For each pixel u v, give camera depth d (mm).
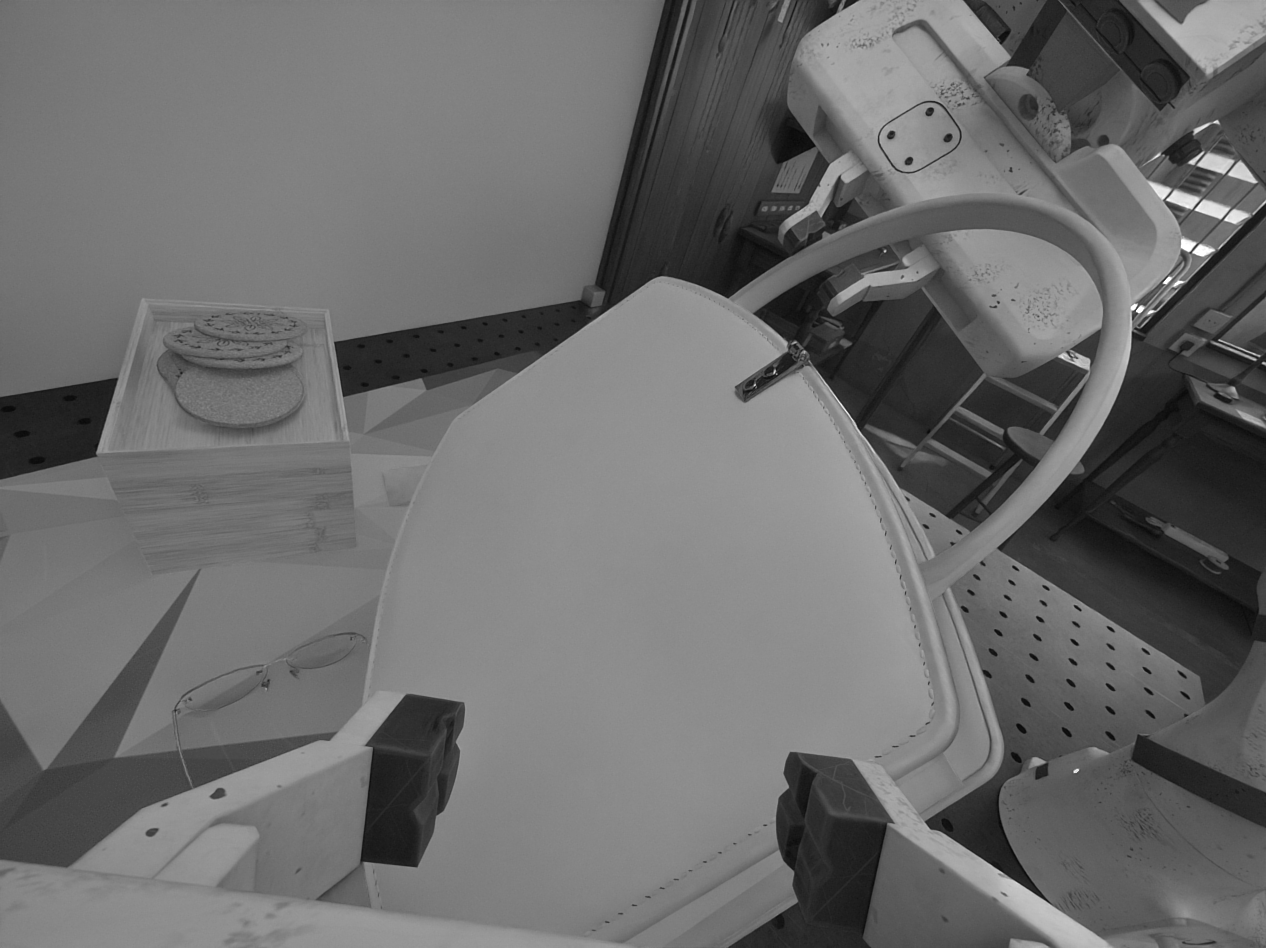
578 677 196
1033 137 240
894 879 73
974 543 159
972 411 3236
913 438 3243
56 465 560
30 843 351
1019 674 720
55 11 479
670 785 156
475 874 178
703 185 1946
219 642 472
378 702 85
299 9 593
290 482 493
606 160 1055
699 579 188
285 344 551
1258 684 405
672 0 929
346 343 864
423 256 884
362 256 808
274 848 64
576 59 876
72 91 512
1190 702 774
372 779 75
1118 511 2730
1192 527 2813
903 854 72
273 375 523
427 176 809
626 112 1020
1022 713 670
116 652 445
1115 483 2519
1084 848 485
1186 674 820
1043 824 517
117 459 416
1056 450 156
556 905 158
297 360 592
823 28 264
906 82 254
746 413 219
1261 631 419
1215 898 437
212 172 621
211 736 420
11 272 553
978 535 159
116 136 549
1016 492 158
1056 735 658
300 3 591
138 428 463
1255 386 2498
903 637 142
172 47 541
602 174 1069
